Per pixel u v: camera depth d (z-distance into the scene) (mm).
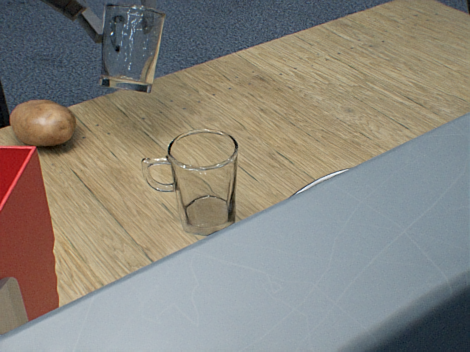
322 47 1238
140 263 808
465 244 129
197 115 1065
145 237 844
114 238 844
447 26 1293
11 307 416
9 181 474
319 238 131
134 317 117
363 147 986
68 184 932
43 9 3385
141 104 1094
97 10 3364
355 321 115
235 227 135
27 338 114
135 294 121
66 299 766
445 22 1307
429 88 1114
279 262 127
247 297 120
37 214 466
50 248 494
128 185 927
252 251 129
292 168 950
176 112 1073
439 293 120
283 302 119
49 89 2759
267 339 112
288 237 132
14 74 2864
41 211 473
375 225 134
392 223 134
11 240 424
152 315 117
